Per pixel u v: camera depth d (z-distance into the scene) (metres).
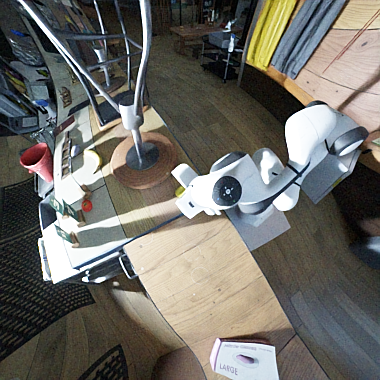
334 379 1.282
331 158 1.393
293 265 1.720
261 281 0.702
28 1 0.310
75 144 0.965
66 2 2.215
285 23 1.536
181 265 0.725
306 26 1.410
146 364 1.214
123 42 4.566
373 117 1.356
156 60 3.575
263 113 2.683
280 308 0.636
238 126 2.486
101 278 1.484
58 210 0.690
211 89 2.872
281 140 2.448
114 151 0.898
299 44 1.481
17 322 1.319
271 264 1.733
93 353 1.231
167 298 0.665
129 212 0.806
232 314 0.639
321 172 1.650
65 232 0.664
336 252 1.756
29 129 1.782
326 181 1.643
